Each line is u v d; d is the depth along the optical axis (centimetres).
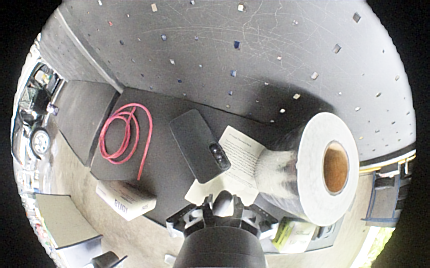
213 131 26.9
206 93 24.2
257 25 8.5
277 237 18.8
